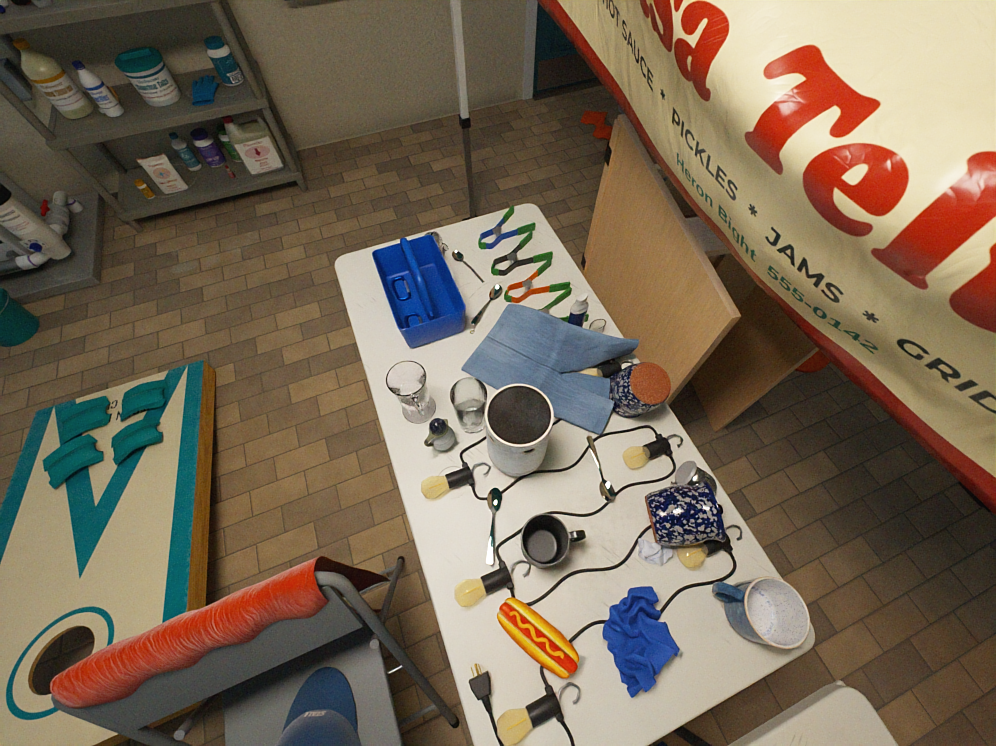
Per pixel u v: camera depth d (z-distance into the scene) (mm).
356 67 2339
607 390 925
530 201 2366
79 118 1870
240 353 1871
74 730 1014
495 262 1141
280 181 2285
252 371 1827
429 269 1138
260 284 2062
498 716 682
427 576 780
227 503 1558
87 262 2056
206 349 1879
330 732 838
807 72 415
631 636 710
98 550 1284
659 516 748
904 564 1476
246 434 1688
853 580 1450
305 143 2555
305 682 921
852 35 407
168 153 2324
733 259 1195
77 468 1439
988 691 1303
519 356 1003
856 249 416
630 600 727
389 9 2188
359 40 2245
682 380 1164
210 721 1254
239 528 1516
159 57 1816
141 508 1360
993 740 1247
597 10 804
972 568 1471
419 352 1014
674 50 539
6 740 1010
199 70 2069
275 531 1512
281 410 1740
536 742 667
